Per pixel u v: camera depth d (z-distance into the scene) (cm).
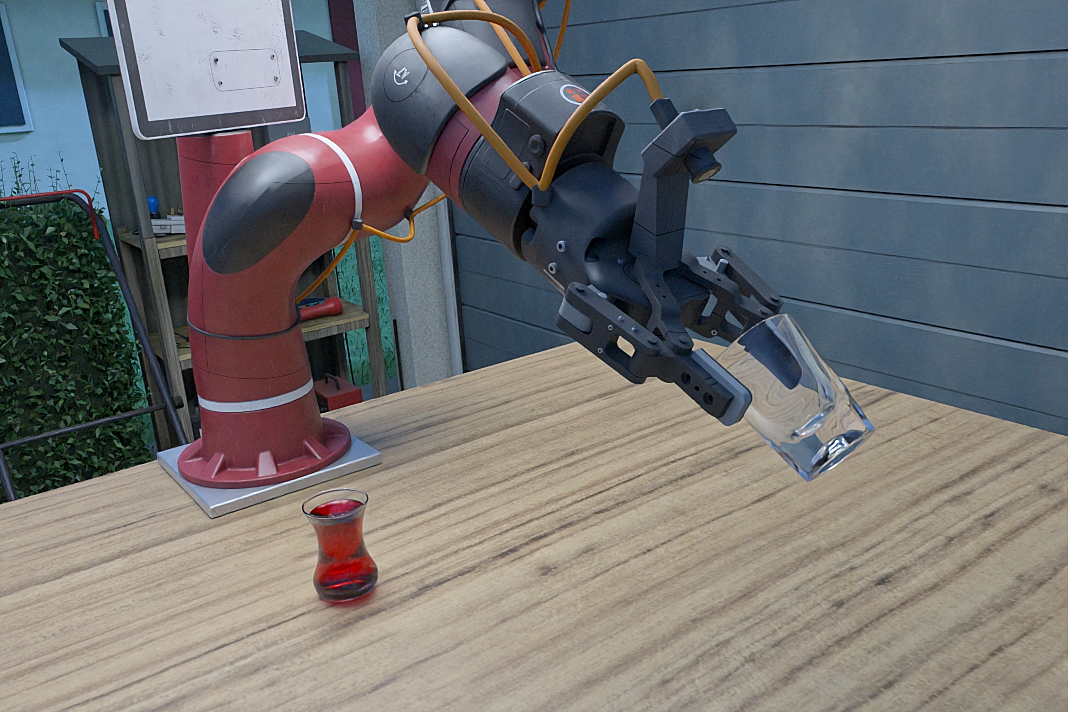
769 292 54.0
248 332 105.6
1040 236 158.5
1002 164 160.8
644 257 51.3
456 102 52.3
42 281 264.4
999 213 163.2
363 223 109.8
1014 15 153.9
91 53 263.9
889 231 181.1
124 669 78.8
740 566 87.7
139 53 93.5
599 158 55.7
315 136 106.7
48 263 265.0
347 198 105.3
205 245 101.6
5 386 269.6
